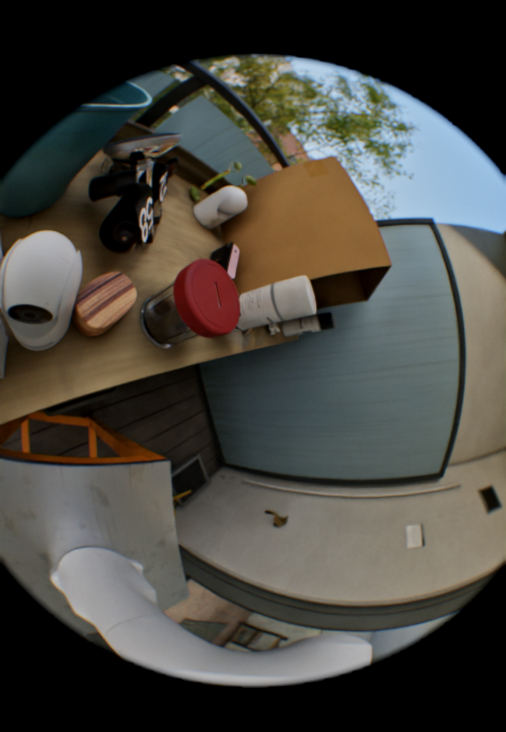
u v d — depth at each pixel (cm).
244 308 28.1
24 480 6.5
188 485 114.3
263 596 42.0
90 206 11.2
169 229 25.0
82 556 7.7
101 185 8.8
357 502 80.5
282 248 33.5
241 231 36.6
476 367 52.4
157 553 19.6
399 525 51.2
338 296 70.5
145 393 100.5
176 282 16.3
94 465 17.0
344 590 29.8
